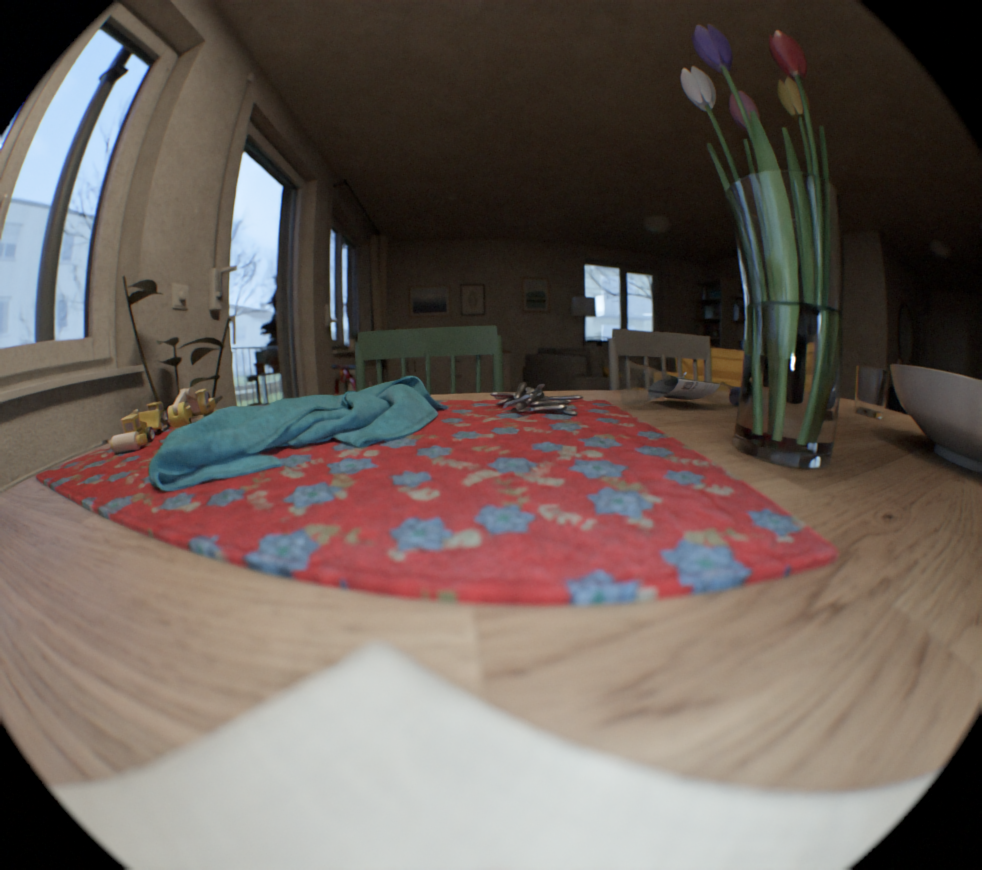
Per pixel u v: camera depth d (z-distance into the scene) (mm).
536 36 859
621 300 4780
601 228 3677
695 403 462
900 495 110
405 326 4428
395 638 81
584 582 98
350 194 2554
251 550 109
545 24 769
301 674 64
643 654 71
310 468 205
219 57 467
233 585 93
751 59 594
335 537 125
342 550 116
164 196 588
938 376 118
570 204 3029
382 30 756
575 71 1101
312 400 336
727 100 995
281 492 166
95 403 477
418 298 4343
